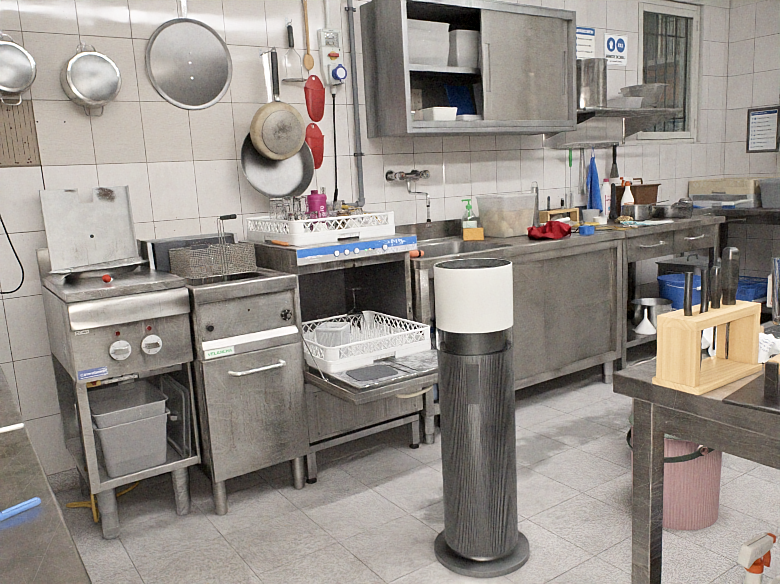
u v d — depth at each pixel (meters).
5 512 0.760
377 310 3.152
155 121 2.858
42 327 2.705
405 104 3.147
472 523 2.077
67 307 2.146
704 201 4.998
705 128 5.170
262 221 2.869
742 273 5.382
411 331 2.732
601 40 4.383
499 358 1.994
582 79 3.883
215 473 2.461
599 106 3.921
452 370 2.013
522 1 3.954
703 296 1.116
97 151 2.743
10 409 1.151
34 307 2.679
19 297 2.646
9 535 0.727
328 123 3.325
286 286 2.535
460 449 2.048
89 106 2.668
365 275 3.195
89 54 2.575
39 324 2.697
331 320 3.354
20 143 2.589
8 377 2.656
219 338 2.429
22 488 0.841
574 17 3.709
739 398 1.023
